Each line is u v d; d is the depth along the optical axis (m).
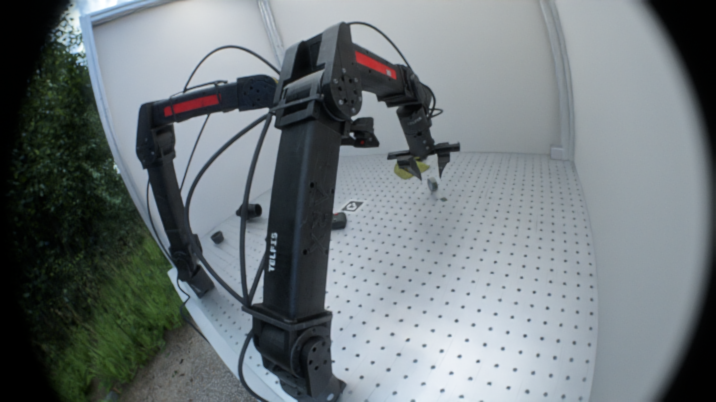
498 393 0.202
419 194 0.648
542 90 0.535
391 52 0.745
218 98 0.348
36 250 1.194
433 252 0.449
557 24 0.366
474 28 0.548
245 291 0.231
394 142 0.956
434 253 0.446
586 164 0.392
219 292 0.518
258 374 0.311
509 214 0.467
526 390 0.191
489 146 0.743
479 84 0.648
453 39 0.607
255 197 1.017
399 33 0.686
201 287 0.512
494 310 0.304
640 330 0.092
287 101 0.247
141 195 0.609
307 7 0.781
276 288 0.223
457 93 0.707
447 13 0.561
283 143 0.244
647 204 0.120
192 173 0.788
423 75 0.736
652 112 0.093
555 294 0.278
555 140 0.588
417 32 0.653
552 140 0.594
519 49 0.508
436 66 0.693
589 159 0.363
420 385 0.249
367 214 0.637
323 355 0.221
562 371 0.182
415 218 0.561
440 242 0.467
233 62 0.834
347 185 0.842
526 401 0.177
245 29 0.832
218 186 0.879
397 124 0.903
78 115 1.953
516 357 0.231
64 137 1.763
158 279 1.776
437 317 0.330
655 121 0.091
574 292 0.262
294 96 0.240
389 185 0.745
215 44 0.748
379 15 0.677
